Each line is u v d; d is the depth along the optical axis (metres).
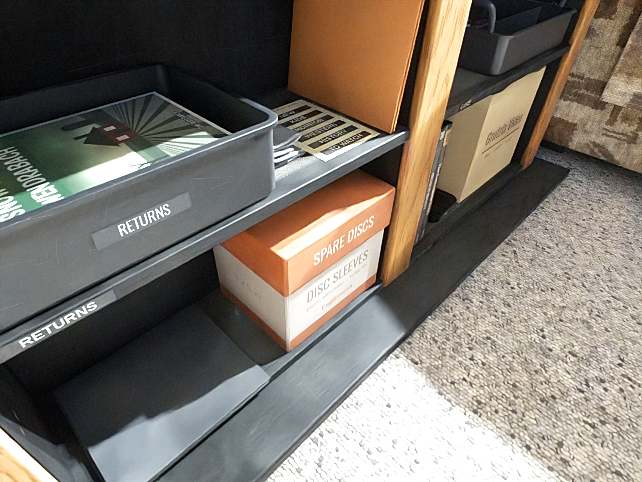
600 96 0.747
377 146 0.381
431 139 0.446
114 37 0.333
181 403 0.412
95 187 0.209
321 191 0.446
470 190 0.714
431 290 0.566
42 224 0.199
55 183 0.244
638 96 0.667
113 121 0.308
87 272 0.230
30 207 0.226
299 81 0.458
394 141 0.398
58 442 0.388
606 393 0.477
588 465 0.416
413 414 0.451
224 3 0.386
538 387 0.480
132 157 0.269
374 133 0.399
